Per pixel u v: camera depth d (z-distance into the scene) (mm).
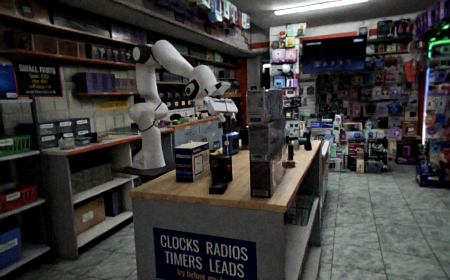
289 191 1098
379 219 3026
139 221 1190
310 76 8052
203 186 1196
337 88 6385
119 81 3463
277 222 983
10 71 2225
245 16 4426
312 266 2014
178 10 3460
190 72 1638
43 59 2804
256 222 1010
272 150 1063
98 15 3178
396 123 6112
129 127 3858
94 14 3138
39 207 2572
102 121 3439
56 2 2757
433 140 4846
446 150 3942
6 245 2208
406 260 2329
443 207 3303
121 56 3491
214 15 3446
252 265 1038
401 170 4737
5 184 2361
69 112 3050
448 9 3772
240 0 3955
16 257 2277
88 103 3257
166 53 1587
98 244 2743
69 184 2417
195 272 1127
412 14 5296
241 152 1849
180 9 3462
